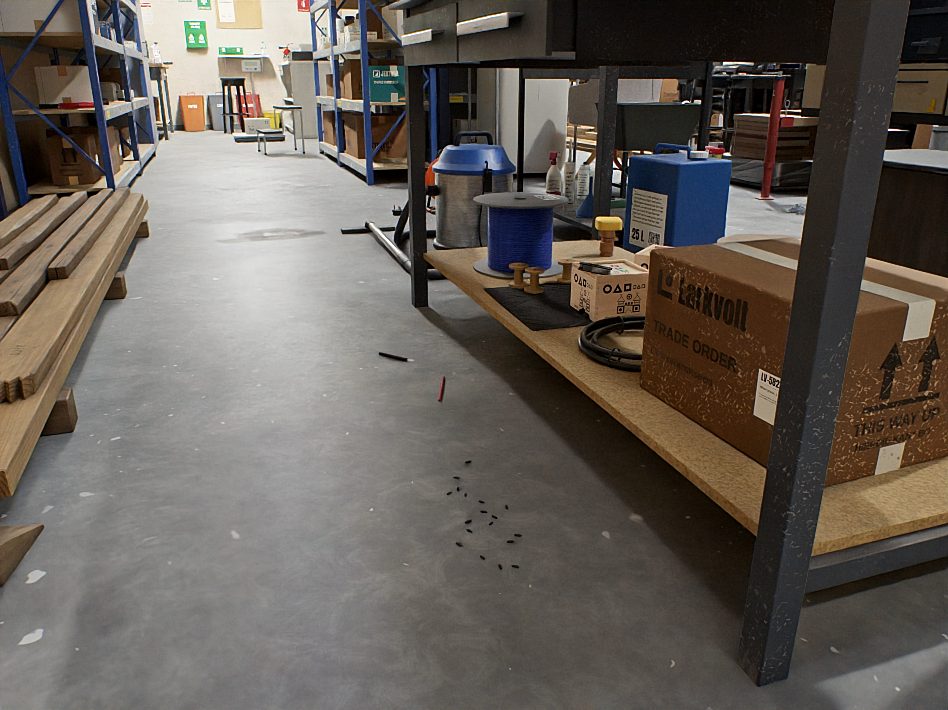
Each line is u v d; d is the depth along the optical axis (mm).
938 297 981
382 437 1549
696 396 1187
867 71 665
